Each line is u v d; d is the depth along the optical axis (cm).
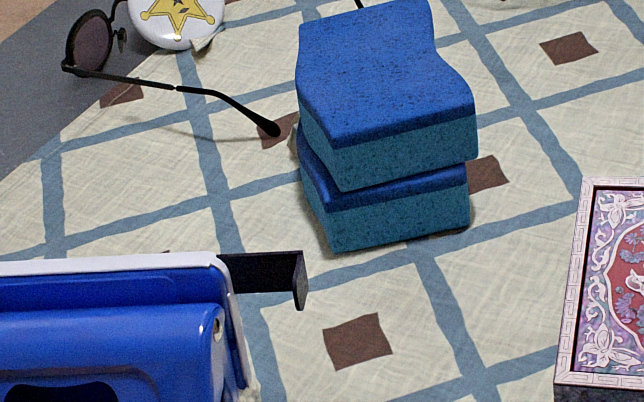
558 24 66.8
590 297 44.7
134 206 60.1
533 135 59.3
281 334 51.0
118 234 58.5
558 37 65.8
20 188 62.9
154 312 44.5
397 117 52.0
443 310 50.8
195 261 45.4
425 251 53.9
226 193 59.7
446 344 49.2
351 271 53.7
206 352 43.3
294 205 58.1
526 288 51.0
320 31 58.8
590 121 59.4
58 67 72.4
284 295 53.1
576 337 44.1
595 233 47.4
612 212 48.2
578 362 42.3
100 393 46.8
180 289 45.8
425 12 58.6
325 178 54.4
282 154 61.3
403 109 52.4
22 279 46.6
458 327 49.9
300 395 48.3
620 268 45.6
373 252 54.4
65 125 67.2
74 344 44.2
